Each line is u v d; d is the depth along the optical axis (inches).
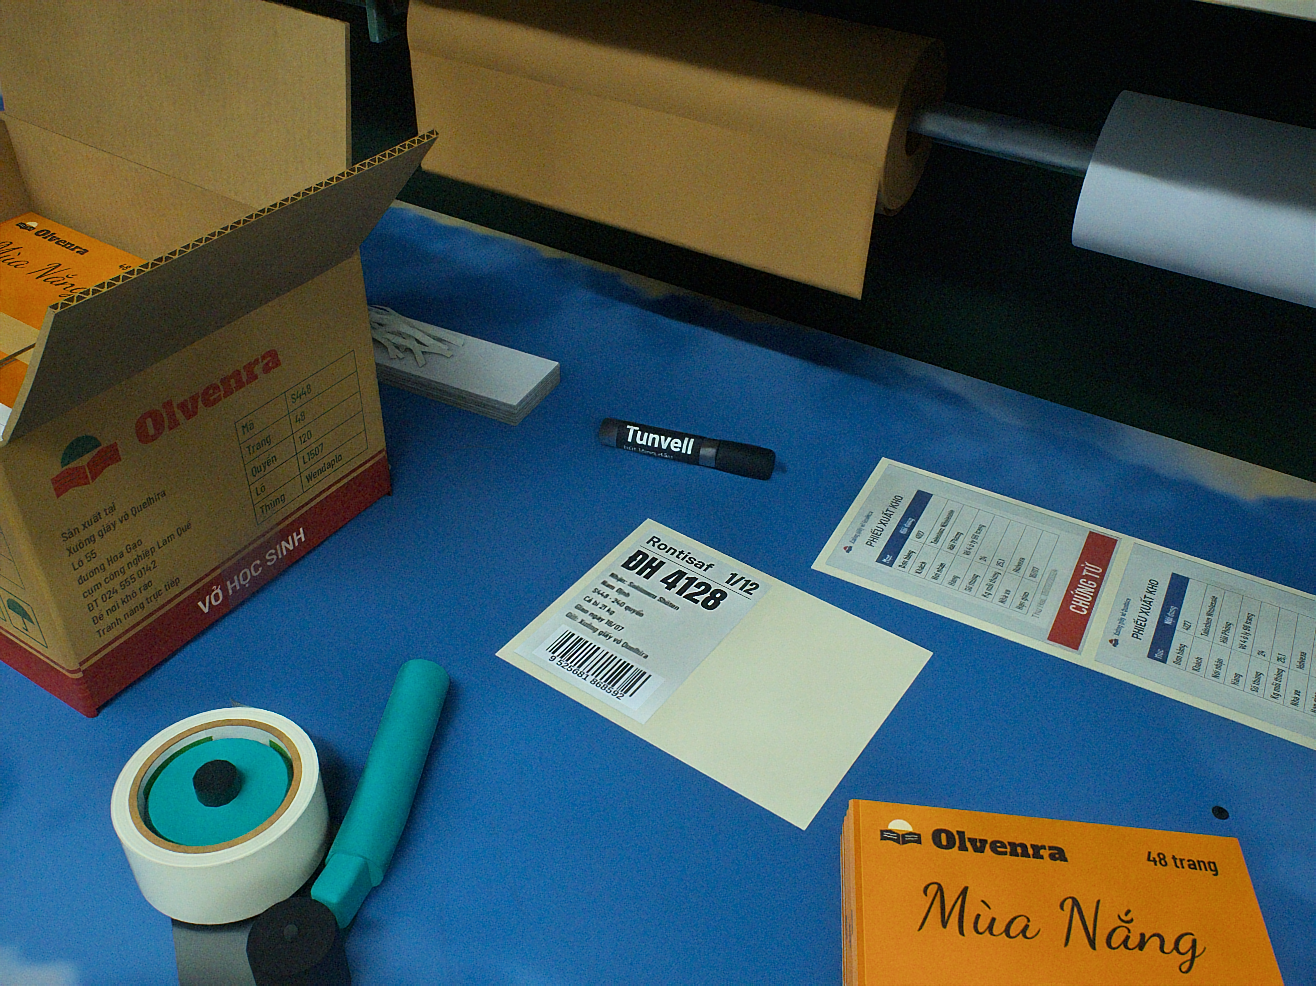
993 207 37.99
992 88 36.04
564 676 29.58
